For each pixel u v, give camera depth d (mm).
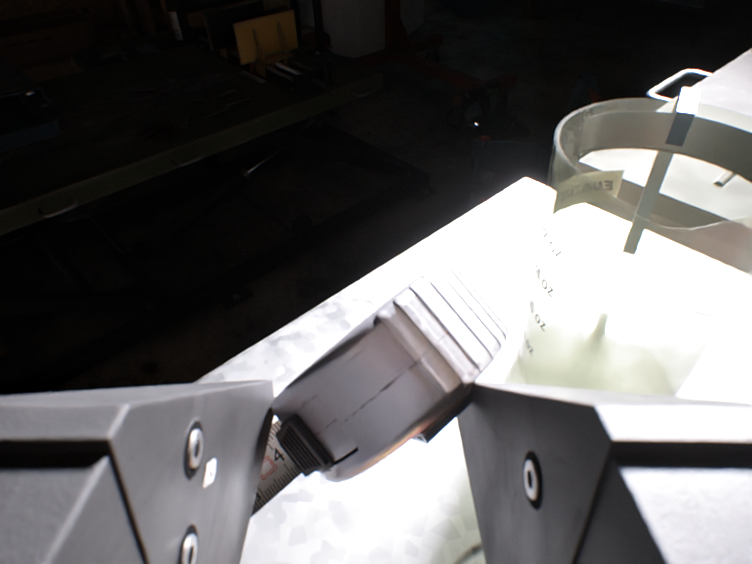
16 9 3195
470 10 3962
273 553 278
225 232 2008
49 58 3083
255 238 1977
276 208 2123
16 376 1512
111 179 1281
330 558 275
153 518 65
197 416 81
